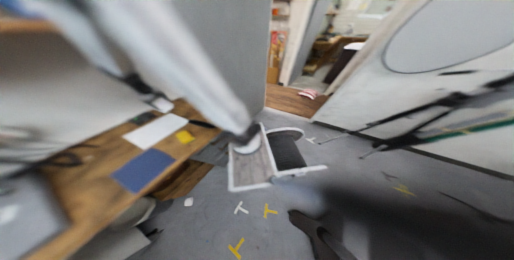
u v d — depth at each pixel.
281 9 3.327
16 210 0.314
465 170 1.217
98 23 0.165
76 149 0.488
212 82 0.211
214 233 0.875
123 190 0.373
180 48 0.159
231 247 0.822
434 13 0.537
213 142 0.664
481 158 1.079
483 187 1.098
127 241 0.687
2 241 0.271
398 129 1.200
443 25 0.553
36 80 0.368
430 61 0.670
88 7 0.116
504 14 0.472
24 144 0.413
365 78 0.928
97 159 0.454
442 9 0.520
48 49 0.357
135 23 0.122
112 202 0.350
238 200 1.029
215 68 0.729
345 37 2.872
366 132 1.436
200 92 0.198
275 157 0.749
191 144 0.504
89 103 0.483
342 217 0.058
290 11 3.280
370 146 1.440
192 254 0.799
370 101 1.073
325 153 1.371
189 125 0.590
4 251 0.260
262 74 1.263
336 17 2.992
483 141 0.948
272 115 1.887
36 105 0.391
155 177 0.402
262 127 0.663
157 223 0.918
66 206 0.343
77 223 0.315
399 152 1.377
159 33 0.134
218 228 0.895
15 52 0.323
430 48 0.629
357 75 0.925
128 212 0.825
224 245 0.829
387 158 1.321
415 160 1.301
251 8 0.684
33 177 0.381
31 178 0.376
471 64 0.640
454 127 0.852
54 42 0.358
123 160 0.450
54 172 0.417
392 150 1.397
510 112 0.693
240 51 0.813
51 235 0.281
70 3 0.113
